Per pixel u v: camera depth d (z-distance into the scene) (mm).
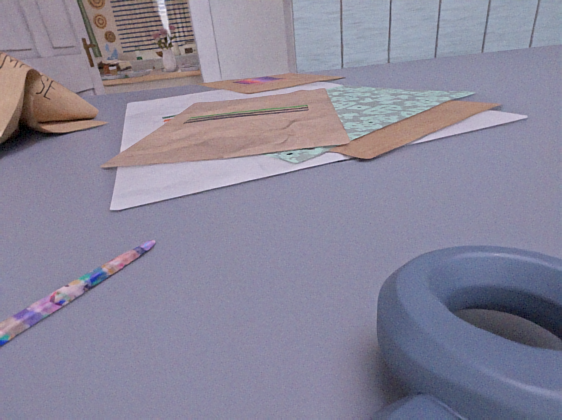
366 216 138
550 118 231
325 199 156
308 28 723
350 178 174
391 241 121
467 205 138
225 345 87
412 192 153
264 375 78
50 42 1702
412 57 751
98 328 97
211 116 334
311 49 741
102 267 117
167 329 94
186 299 104
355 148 206
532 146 188
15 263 133
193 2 1081
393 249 116
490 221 126
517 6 711
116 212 166
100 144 296
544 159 171
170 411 73
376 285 101
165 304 103
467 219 129
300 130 250
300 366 79
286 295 101
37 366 87
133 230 148
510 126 224
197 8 1089
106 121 394
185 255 126
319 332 88
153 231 145
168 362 84
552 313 69
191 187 181
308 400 72
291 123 273
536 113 245
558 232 115
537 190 143
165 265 122
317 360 80
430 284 66
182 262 122
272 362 81
